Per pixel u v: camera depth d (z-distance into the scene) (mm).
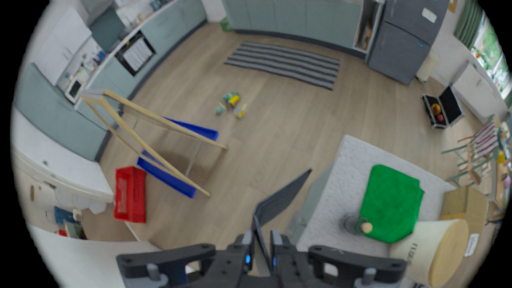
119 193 1241
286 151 1309
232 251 72
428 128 1114
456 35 499
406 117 1225
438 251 80
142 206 1240
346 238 256
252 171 1283
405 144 1123
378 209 259
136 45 1626
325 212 290
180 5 1933
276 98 1549
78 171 1009
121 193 1272
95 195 1086
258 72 1748
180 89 1882
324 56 1708
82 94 488
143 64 1953
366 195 282
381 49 1207
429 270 73
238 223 1120
